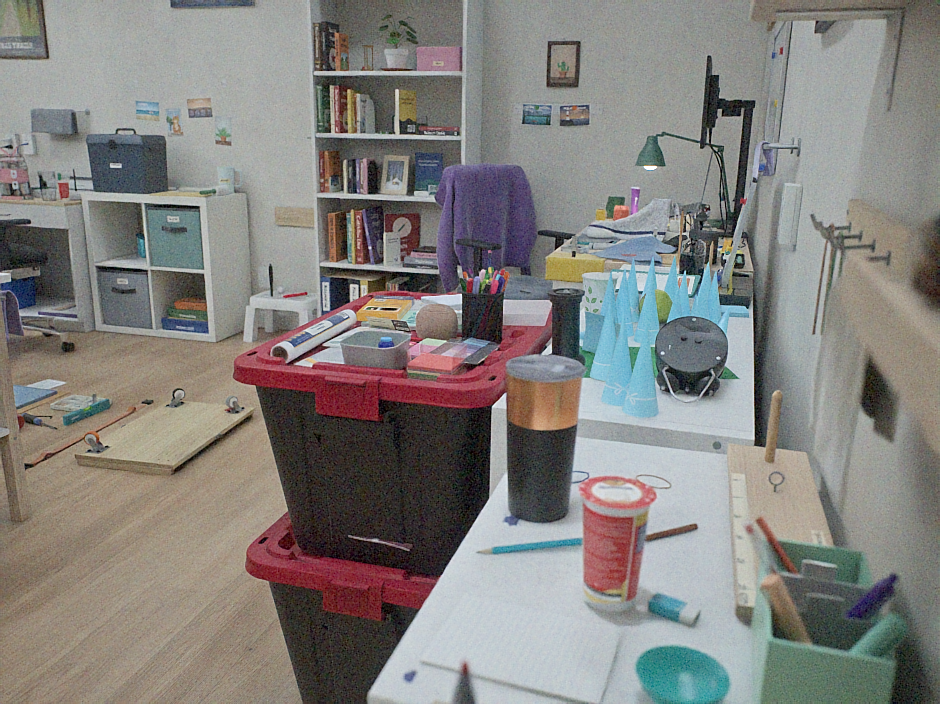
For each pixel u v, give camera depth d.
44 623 1.966
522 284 3.801
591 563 0.751
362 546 1.507
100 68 4.660
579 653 0.689
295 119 4.408
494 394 1.329
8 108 4.903
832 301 0.657
